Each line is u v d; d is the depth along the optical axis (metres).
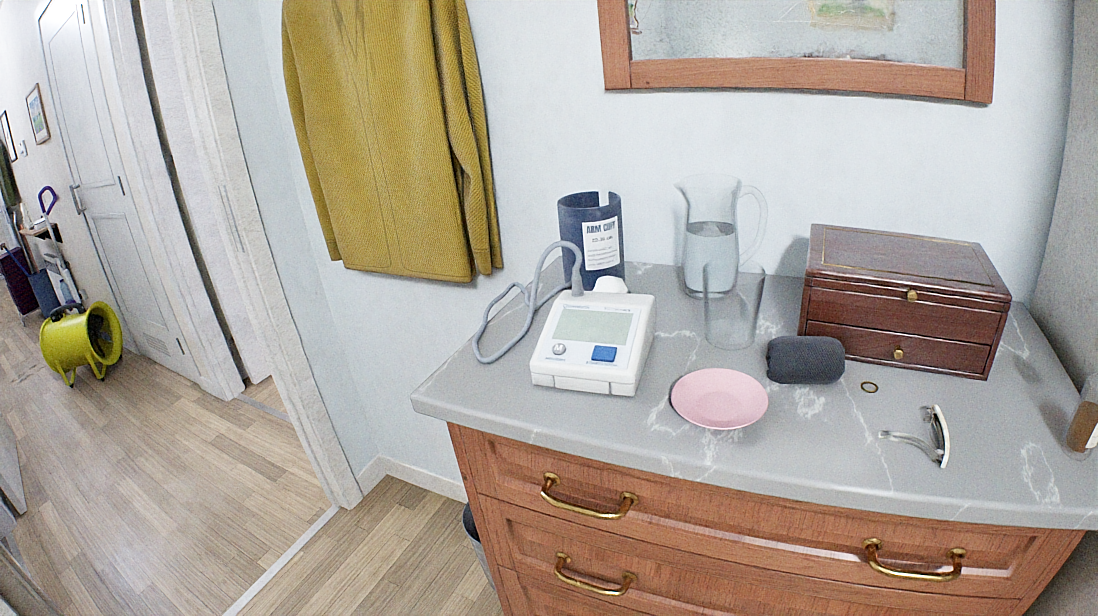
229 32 0.999
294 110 1.021
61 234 2.686
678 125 0.785
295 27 0.924
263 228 1.168
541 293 0.830
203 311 1.977
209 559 1.324
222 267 2.018
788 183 0.745
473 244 0.967
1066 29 0.442
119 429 1.955
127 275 2.192
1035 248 0.588
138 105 1.587
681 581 0.607
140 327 2.406
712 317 0.702
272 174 1.183
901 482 0.392
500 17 0.829
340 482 1.470
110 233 2.105
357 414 1.539
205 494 1.589
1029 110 0.521
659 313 0.730
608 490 0.584
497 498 0.695
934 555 0.421
